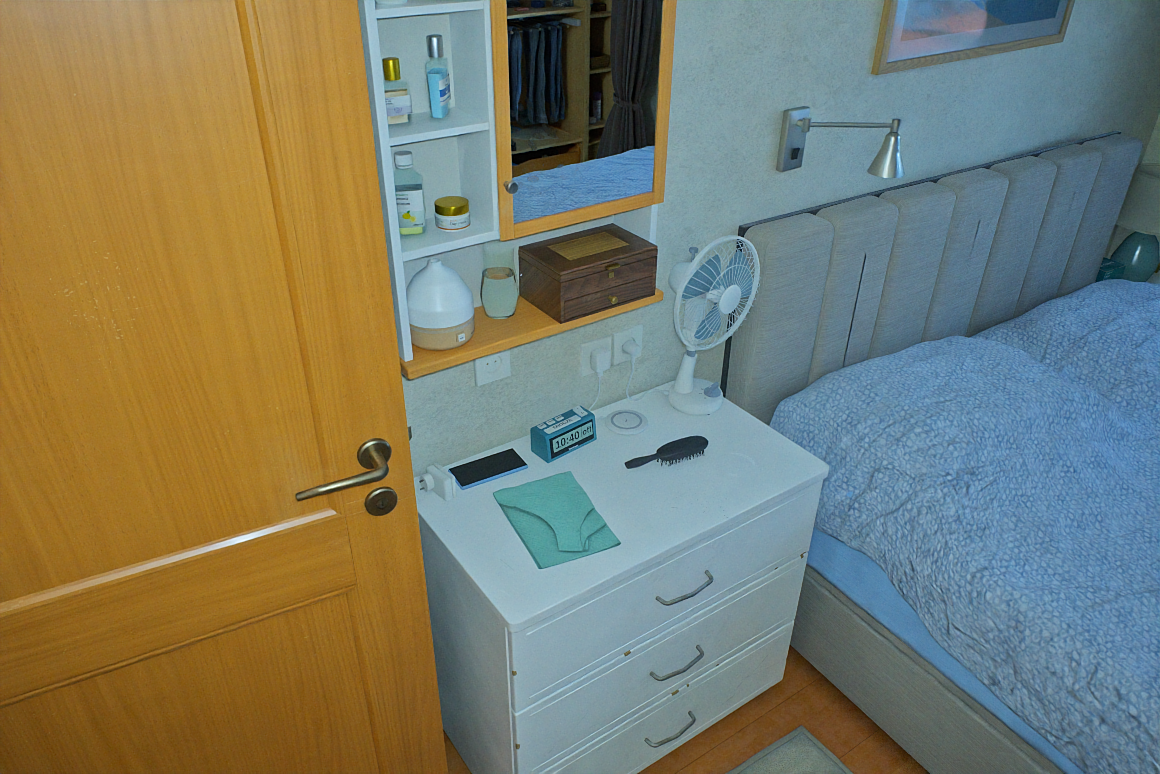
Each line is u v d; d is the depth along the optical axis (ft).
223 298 3.476
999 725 5.856
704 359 7.094
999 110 7.928
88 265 3.184
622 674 5.628
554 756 5.601
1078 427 6.544
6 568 3.597
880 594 6.337
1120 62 8.789
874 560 6.250
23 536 3.565
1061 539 5.813
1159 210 9.408
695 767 6.720
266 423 3.834
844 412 6.570
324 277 3.605
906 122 7.219
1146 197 9.454
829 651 7.182
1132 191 9.594
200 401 3.641
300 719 4.810
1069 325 7.852
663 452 5.872
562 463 5.936
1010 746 5.816
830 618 7.049
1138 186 9.521
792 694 7.313
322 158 3.366
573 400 6.426
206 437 3.732
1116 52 8.656
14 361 3.225
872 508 6.204
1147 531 5.927
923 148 7.519
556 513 5.435
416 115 4.634
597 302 5.389
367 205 3.542
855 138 6.934
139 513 3.757
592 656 5.330
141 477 3.681
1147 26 8.775
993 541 5.771
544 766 5.586
